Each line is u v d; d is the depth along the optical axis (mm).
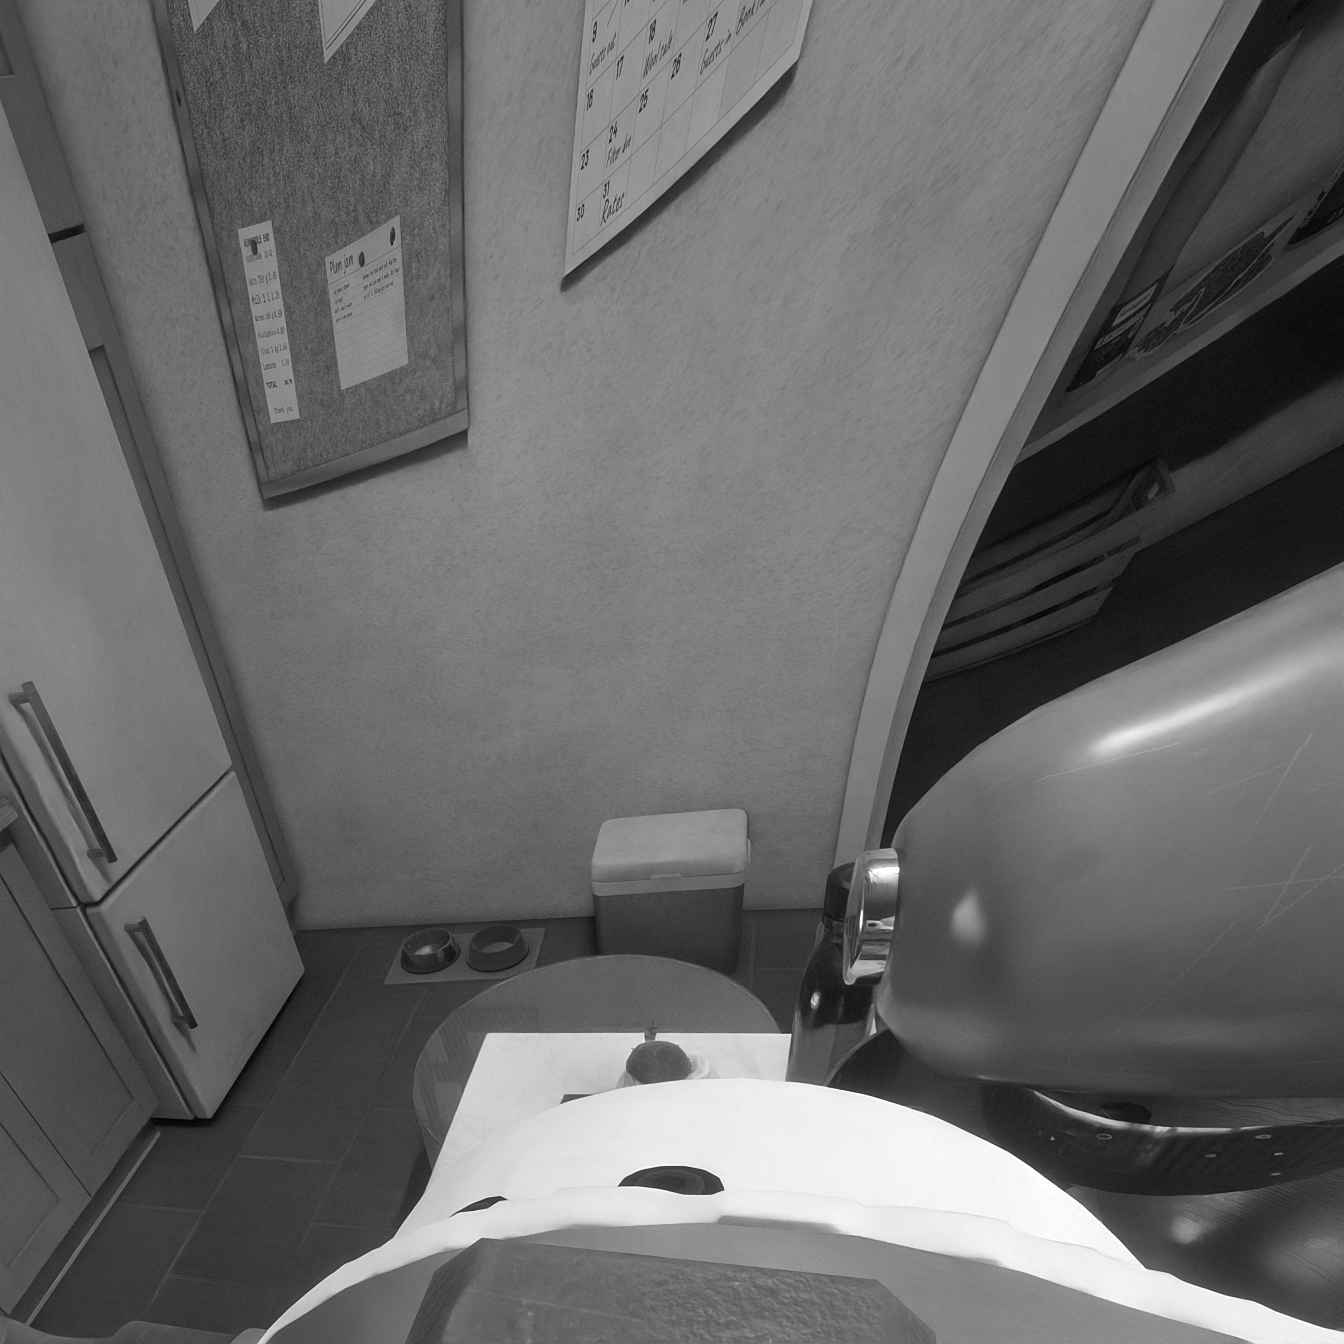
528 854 2458
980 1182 66
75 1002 1907
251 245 1775
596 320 1693
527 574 1935
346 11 1653
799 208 1609
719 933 2117
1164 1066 233
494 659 2089
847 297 1634
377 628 2116
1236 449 3002
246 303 1820
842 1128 71
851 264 1621
